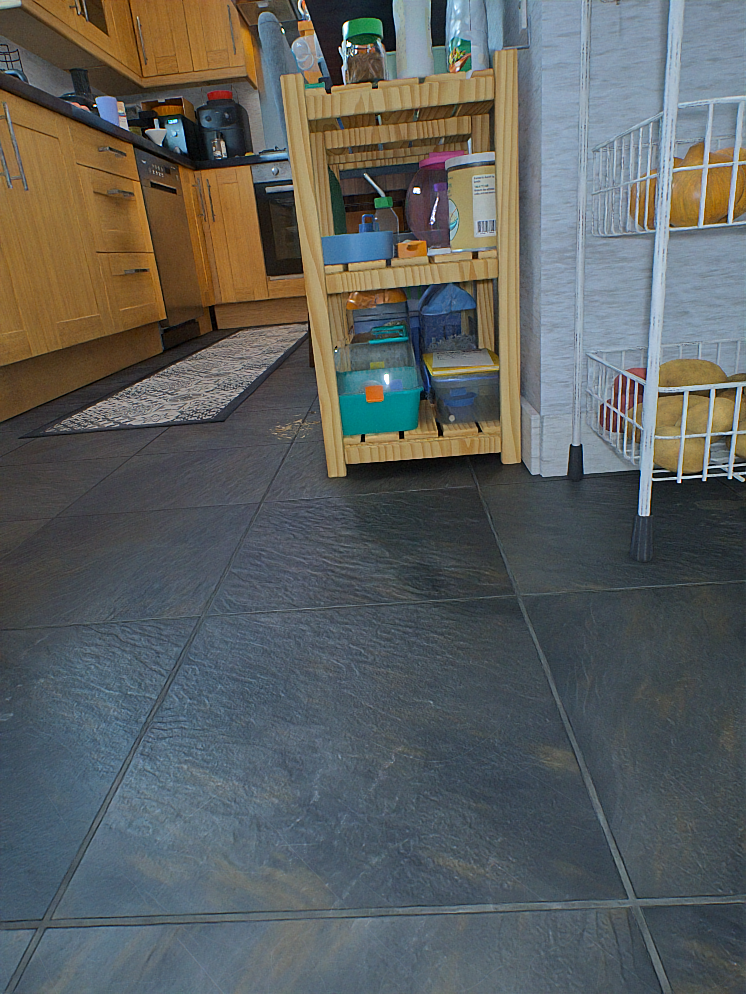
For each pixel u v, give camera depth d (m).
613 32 0.778
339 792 0.434
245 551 0.816
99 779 0.465
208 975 0.329
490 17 1.113
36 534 0.940
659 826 0.387
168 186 3.098
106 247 2.386
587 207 0.848
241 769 0.462
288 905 0.361
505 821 0.400
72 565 0.825
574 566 0.700
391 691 0.529
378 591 0.688
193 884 0.379
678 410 0.750
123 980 0.330
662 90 0.798
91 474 1.208
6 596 0.758
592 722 0.474
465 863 0.375
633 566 0.688
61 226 2.078
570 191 0.841
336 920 0.350
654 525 0.778
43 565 0.833
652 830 0.384
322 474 1.081
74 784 0.463
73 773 0.474
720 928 0.327
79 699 0.557
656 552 0.713
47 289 1.965
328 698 0.528
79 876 0.391
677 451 0.671
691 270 0.872
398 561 0.750
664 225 0.580
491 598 0.653
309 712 0.514
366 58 0.874
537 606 0.631
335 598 0.682
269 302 3.841
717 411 0.698
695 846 0.372
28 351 1.831
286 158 3.499
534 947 0.327
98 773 0.471
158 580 0.761
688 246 0.861
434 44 1.751
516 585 0.673
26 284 1.846
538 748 0.455
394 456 1.046
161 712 0.530
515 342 0.973
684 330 0.900
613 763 0.436
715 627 0.571
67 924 0.362
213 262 3.721
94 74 3.502
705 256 0.865
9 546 0.906
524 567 0.708
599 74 0.794
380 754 0.463
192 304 3.339
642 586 0.648
